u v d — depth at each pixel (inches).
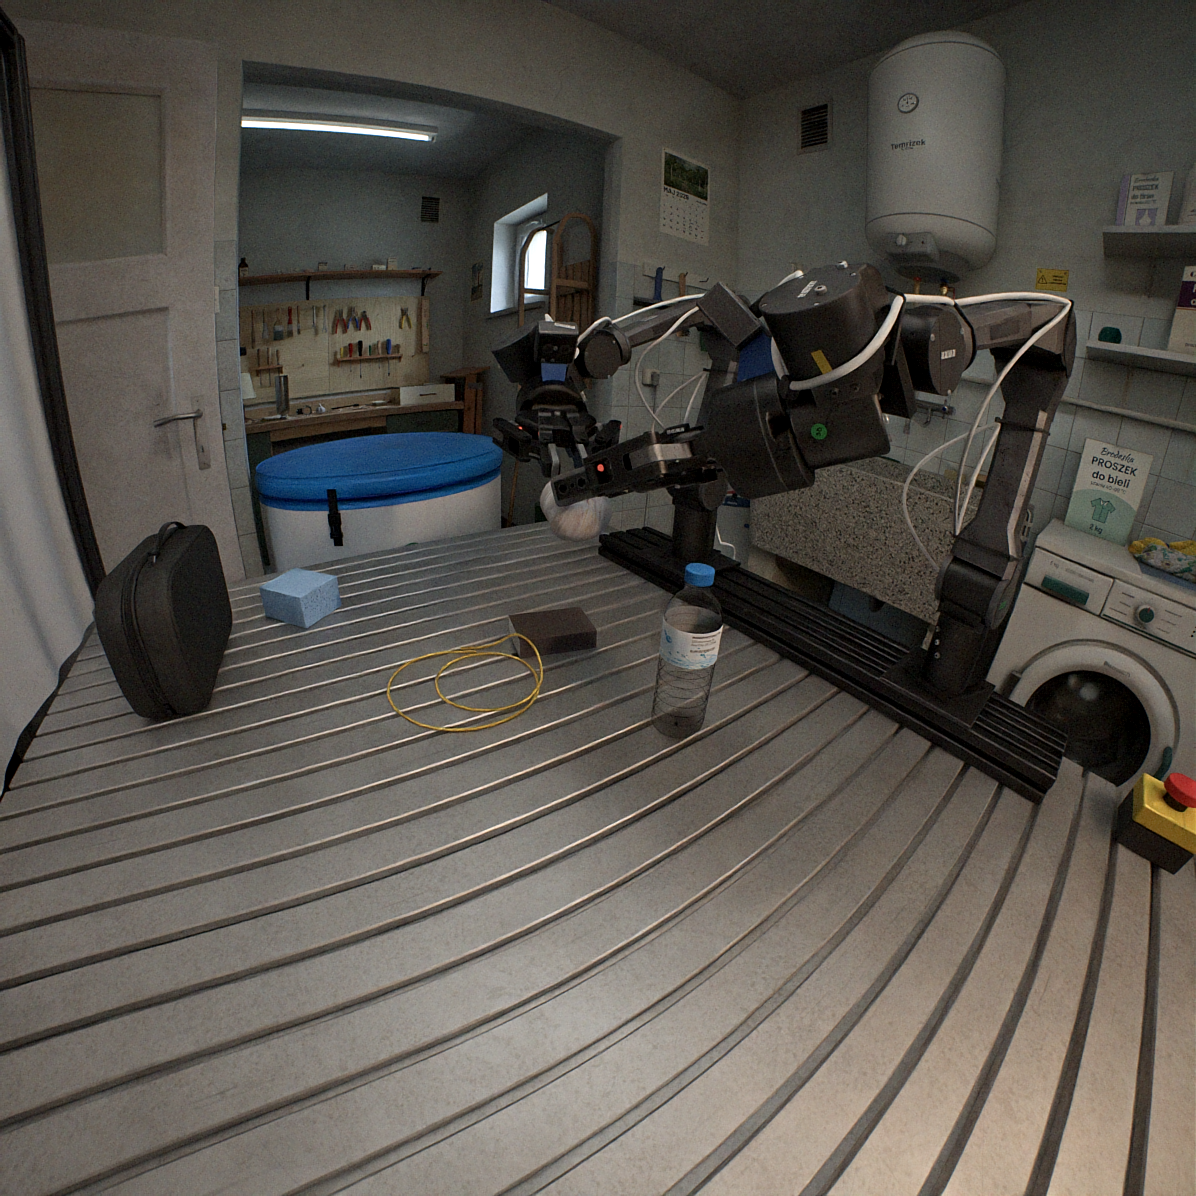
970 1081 6.59
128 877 10.34
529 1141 6.54
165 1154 5.01
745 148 68.31
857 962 10.17
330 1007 8.78
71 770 13.42
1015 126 34.76
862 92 47.78
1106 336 35.83
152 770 14.61
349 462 48.17
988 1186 4.71
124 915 9.22
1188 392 30.07
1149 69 22.31
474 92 44.87
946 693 18.67
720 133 65.83
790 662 24.92
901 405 10.09
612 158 61.29
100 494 35.83
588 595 31.58
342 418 102.82
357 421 106.66
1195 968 7.09
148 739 16.06
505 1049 8.48
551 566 35.58
